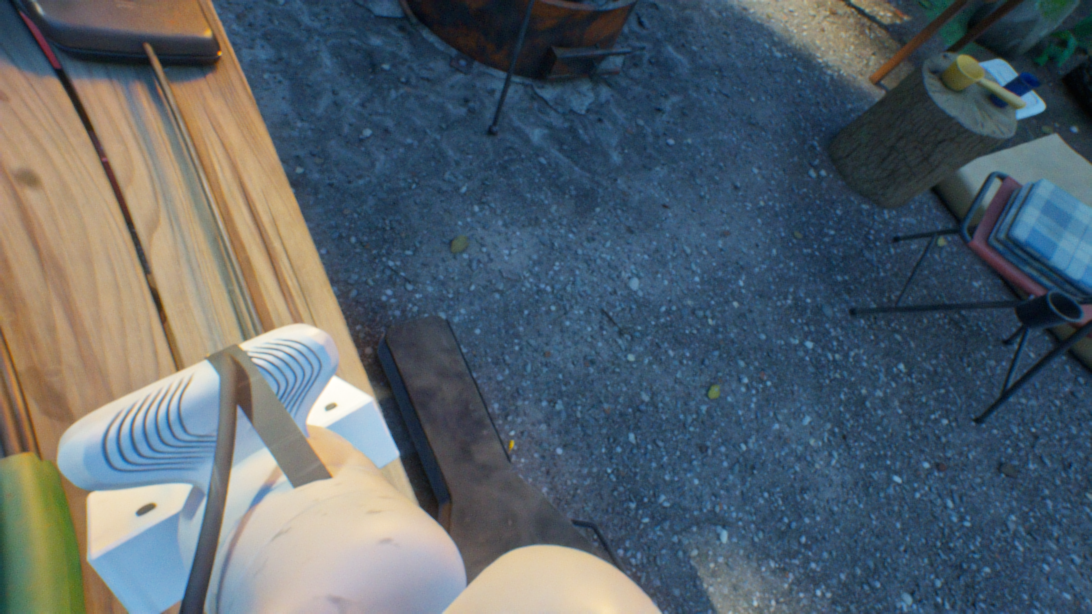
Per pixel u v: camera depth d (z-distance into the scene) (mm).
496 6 1775
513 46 1889
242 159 707
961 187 2545
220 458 199
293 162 1568
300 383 242
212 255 647
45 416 542
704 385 1750
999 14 2823
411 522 188
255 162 711
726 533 1572
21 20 690
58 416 545
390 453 305
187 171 677
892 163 2295
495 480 1273
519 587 131
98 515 264
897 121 2212
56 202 618
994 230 1825
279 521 190
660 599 1435
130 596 245
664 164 2087
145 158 666
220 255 651
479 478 1262
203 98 722
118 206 638
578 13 1815
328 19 1806
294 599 162
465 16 1832
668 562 1482
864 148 2335
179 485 267
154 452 212
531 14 1788
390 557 177
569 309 1690
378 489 206
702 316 1860
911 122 2177
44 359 559
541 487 1440
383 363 1369
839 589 1628
